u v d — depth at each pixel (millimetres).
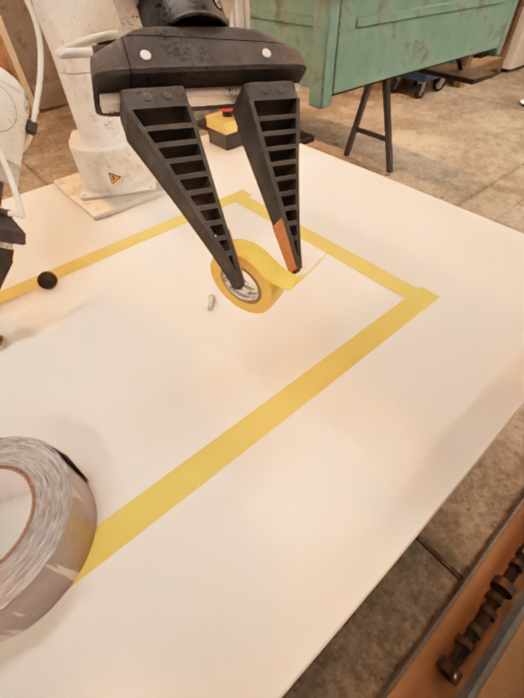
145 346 422
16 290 492
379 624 914
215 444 341
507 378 384
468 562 1000
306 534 289
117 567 276
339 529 291
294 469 324
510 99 3653
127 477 322
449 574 982
